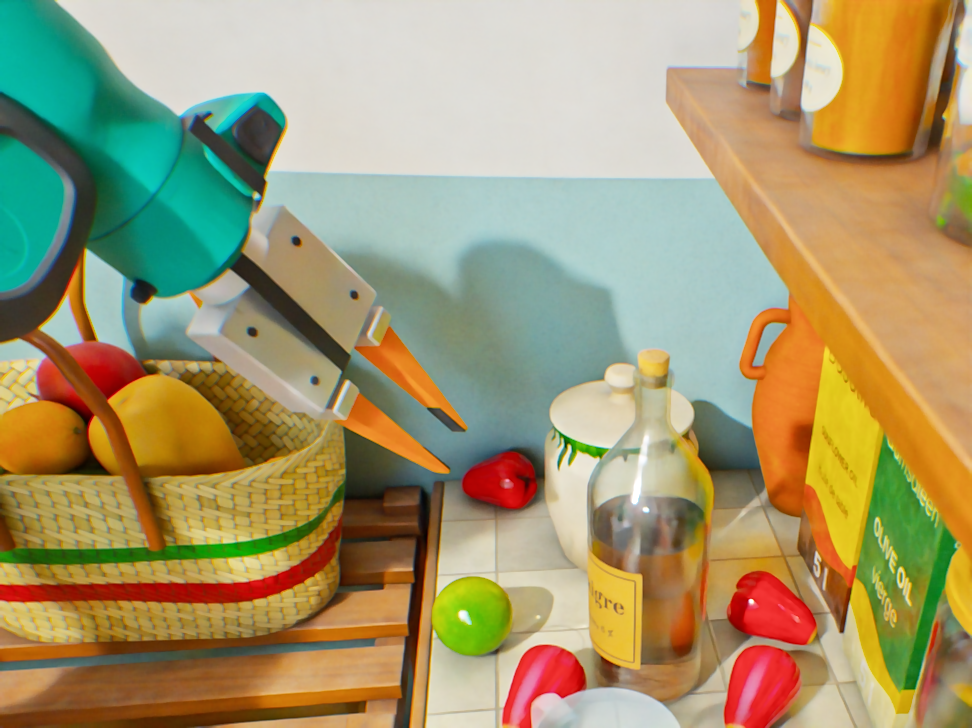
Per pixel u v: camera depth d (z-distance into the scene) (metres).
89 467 0.868
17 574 0.819
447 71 0.871
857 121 0.605
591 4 0.857
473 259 0.968
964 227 0.494
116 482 0.762
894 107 0.600
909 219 0.527
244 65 0.848
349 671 0.873
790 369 0.961
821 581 0.955
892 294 0.436
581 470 0.889
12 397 0.915
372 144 0.896
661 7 0.866
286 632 0.918
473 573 0.966
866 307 0.422
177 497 0.774
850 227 0.512
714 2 0.870
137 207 0.513
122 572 0.825
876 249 0.485
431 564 0.974
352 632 0.929
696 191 0.961
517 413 1.074
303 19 0.835
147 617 0.872
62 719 0.830
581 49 0.876
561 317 1.016
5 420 0.820
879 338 0.395
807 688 0.849
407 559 1.014
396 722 0.812
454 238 0.953
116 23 0.821
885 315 0.416
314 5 0.830
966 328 0.406
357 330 0.657
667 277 1.007
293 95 0.866
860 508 0.832
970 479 0.314
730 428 1.126
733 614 0.879
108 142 0.495
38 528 0.789
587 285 1.000
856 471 0.836
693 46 0.888
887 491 0.754
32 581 0.826
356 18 0.839
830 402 0.887
